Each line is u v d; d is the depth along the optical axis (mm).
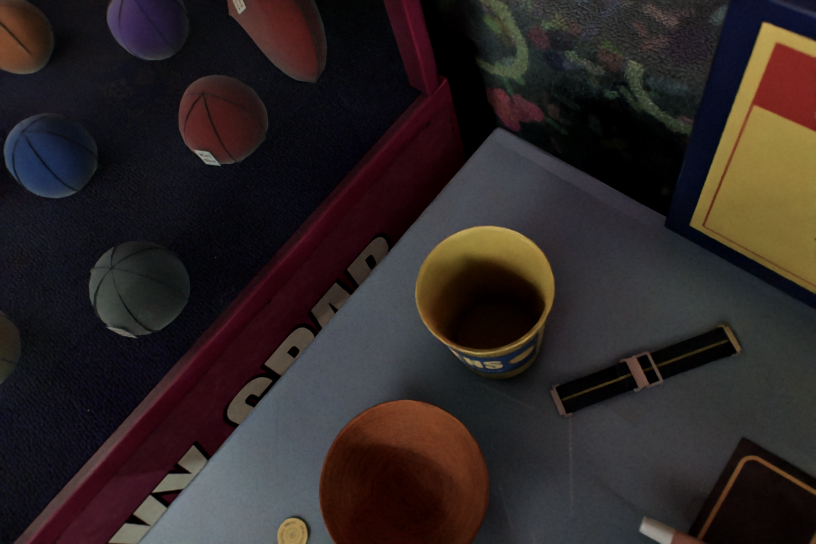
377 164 706
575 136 804
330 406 556
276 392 571
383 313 580
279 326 732
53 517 612
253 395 771
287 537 519
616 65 654
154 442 670
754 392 494
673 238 554
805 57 333
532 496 496
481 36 767
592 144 792
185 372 646
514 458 510
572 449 504
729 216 484
